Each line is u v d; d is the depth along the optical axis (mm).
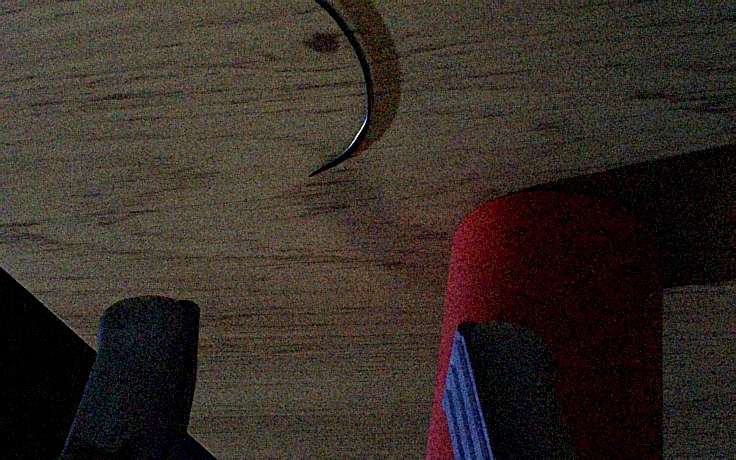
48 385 2420
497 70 242
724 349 329
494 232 274
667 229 283
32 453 2202
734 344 326
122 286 352
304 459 455
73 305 369
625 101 245
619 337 254
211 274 337
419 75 247
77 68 263
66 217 322
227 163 287
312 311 347
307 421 422
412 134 265
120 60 259
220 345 378
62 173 303
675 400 362
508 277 263
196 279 341
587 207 270
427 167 276
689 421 373
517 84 245
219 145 281
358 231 305
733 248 285
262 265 328
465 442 148
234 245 321
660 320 272
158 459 128
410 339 353
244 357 383
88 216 319
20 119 284
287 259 323
